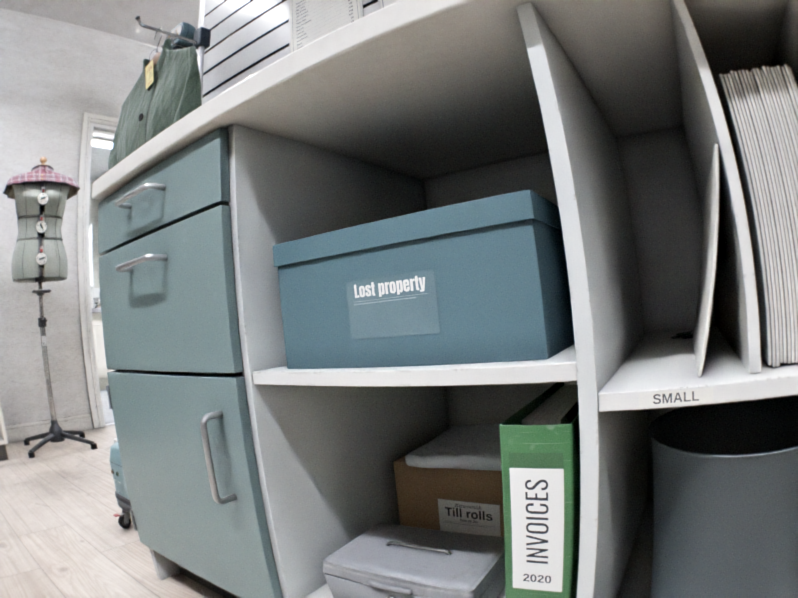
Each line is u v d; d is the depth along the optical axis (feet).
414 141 2.812
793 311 1.111
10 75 7.398
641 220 2.832
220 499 2.095
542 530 1.490
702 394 1.166
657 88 2.084
